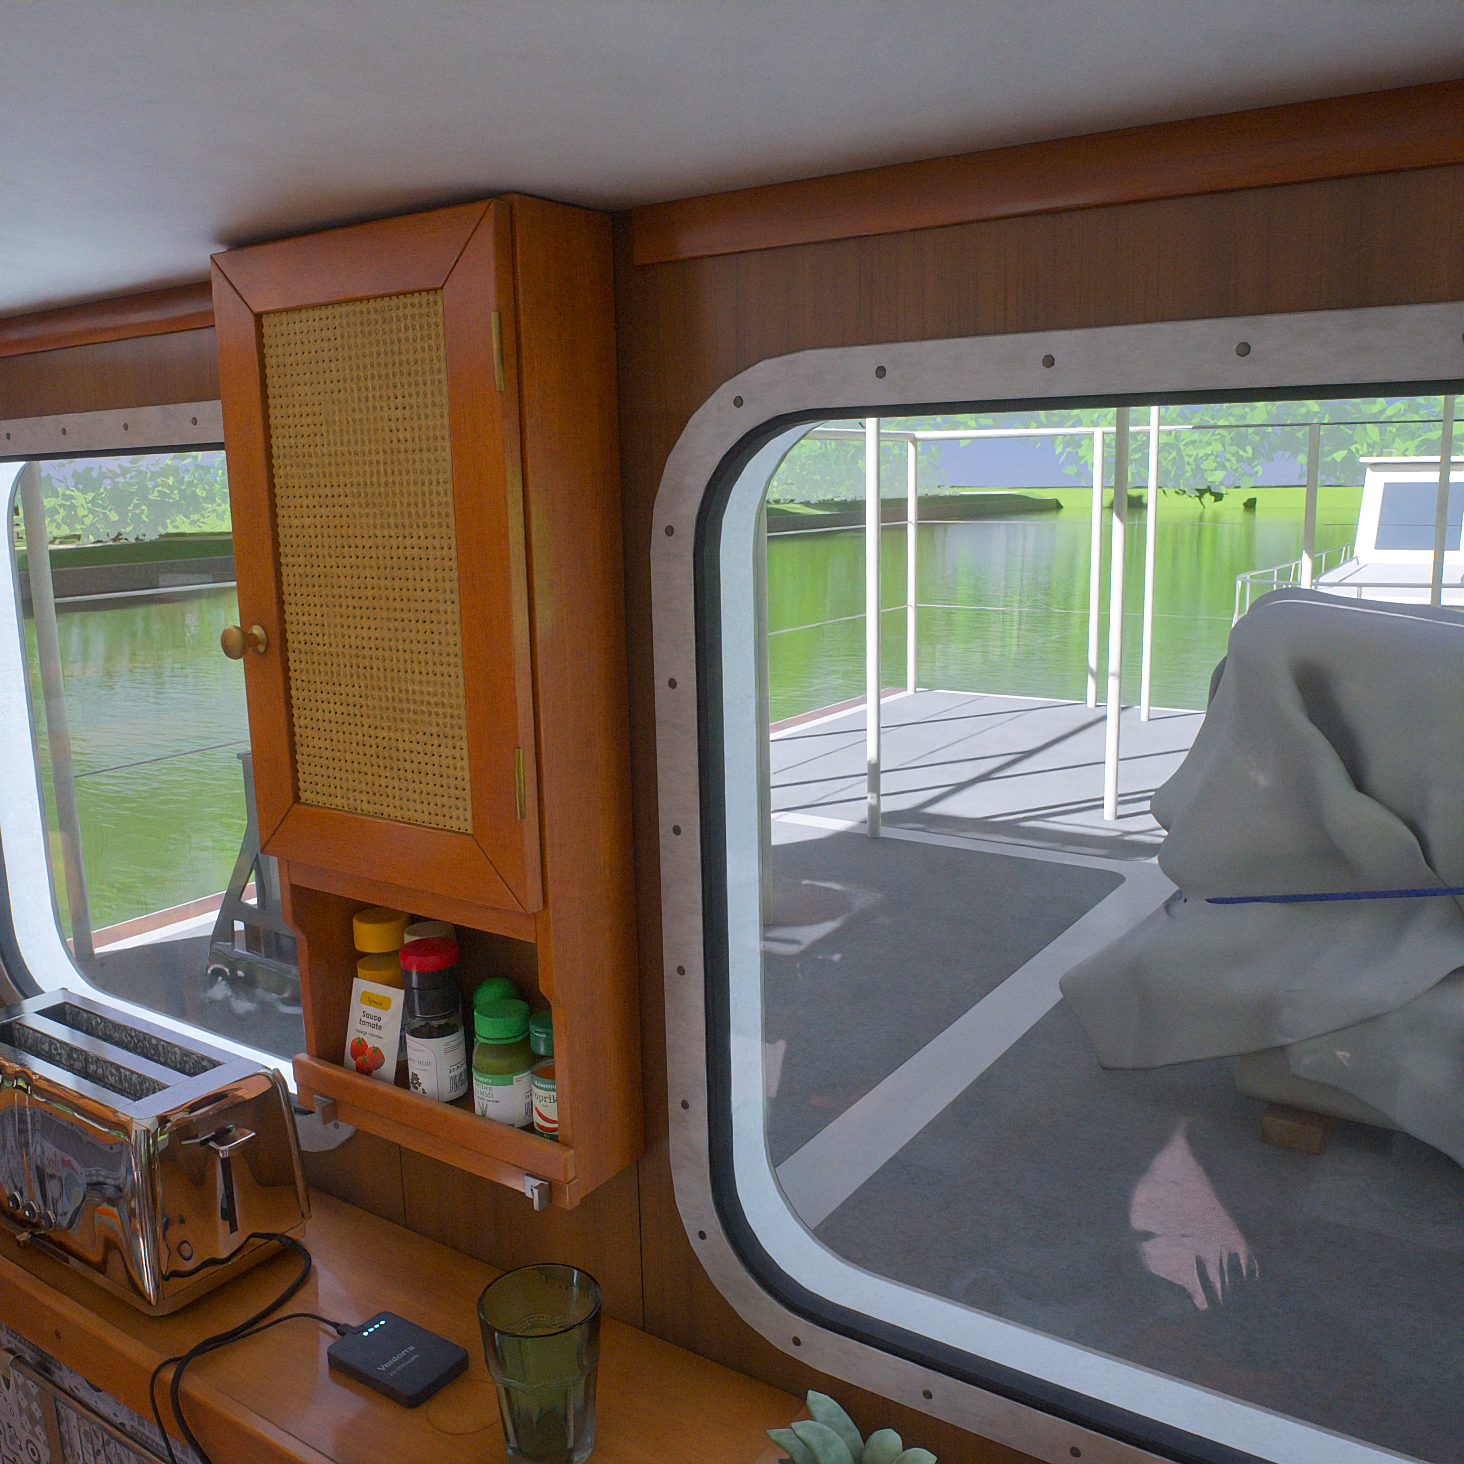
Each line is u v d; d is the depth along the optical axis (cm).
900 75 61.9
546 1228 114.6
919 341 81.2
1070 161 74.0
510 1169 101.0
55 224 91.0
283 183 81.1
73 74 58.1
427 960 105.7
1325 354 68.5
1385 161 65.3
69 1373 121.4
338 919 115.3
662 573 95.1
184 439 124.2
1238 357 70.9
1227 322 70.9
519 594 89.0
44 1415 125.6
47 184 79.0
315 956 113.6
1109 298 74.7
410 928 112.9
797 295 85.8
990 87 64.1
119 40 53.9
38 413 138.7
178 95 62.0
